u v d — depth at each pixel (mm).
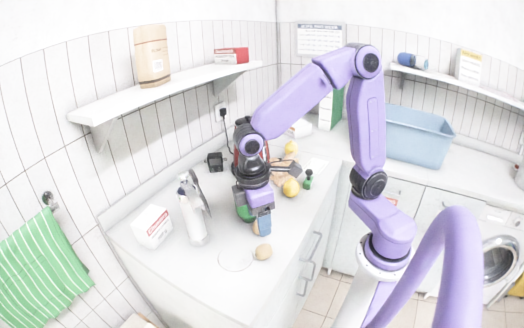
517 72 774
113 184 764
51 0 369
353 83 449
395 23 1138
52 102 497
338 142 1280
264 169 491
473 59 857
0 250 321
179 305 702
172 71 887
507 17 651
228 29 1108
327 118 1387
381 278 480
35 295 404
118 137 747
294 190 857
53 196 549
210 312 574
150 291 831
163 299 782
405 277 259
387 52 1258
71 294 536
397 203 1072
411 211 1048
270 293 561
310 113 1705
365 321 407
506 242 772
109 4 548
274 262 646
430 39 1065
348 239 1323
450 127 957
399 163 1067
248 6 1194
